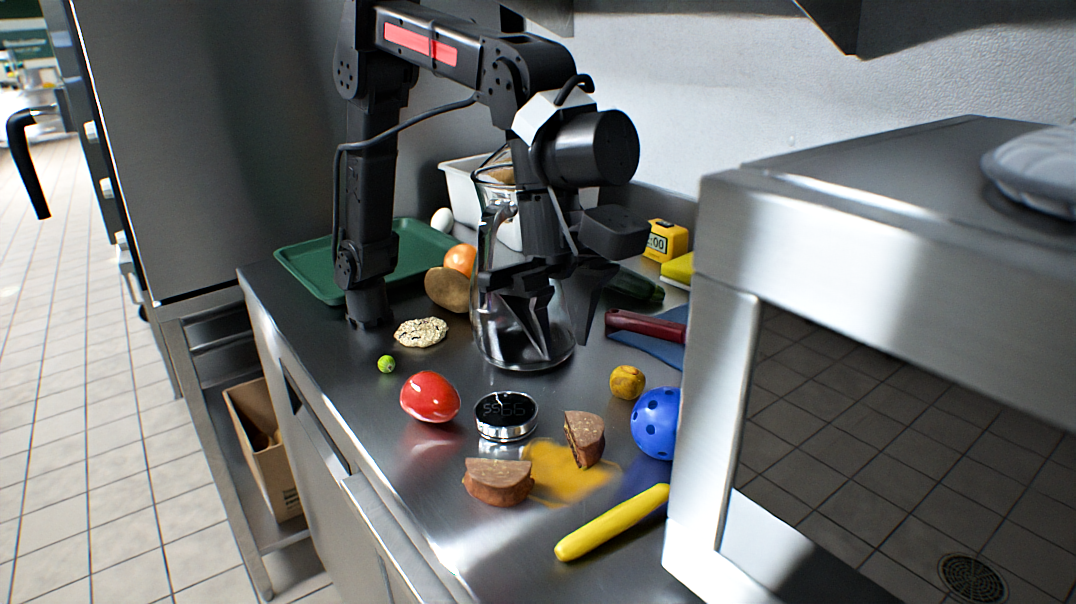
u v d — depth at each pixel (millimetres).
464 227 1270
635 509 521
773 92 909
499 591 474
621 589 471
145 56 948
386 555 579
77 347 2779
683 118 1074
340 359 808
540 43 520
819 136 868
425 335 833
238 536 1375
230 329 1795
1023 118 640
